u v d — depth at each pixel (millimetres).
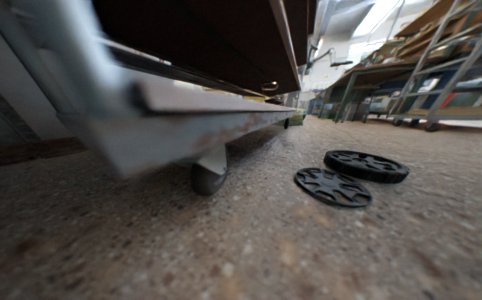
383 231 167
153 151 70
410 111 1111
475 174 310
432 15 1083
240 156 450
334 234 163
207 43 252
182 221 185
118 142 55
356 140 671
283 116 465
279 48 307
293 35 522
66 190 262
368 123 1520
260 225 177
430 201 220
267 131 997
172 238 160
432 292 111
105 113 51
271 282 118
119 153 56
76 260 137
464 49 929
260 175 315
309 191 242
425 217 188
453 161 388
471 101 2043
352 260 135
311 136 786
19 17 160
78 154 489
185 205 217
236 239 158
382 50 1711
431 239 156
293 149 525
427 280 119
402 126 1216
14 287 117
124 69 596
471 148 515
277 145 589
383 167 299
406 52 1262
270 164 380
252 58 341
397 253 141
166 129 73
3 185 283
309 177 294
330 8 1897
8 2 135
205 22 199
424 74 1103
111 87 51
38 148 424
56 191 259
